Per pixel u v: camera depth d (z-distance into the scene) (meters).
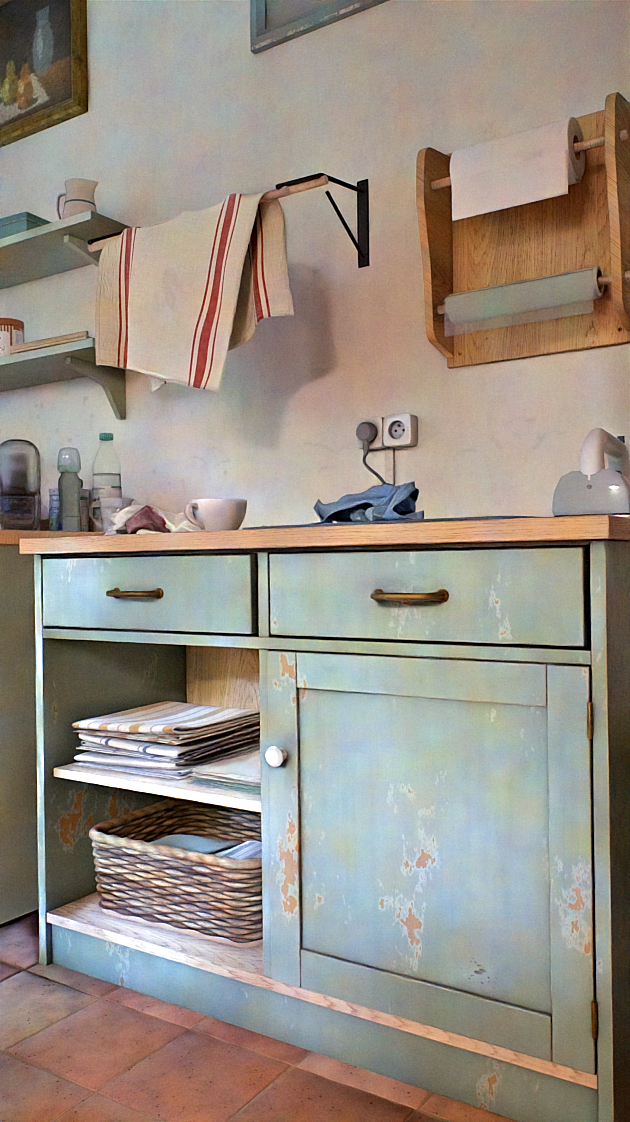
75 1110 1.365
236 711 1.995
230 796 1.629
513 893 1.310
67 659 1.917
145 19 2.337
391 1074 1.436
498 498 1.817
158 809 2.045
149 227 1.898
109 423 2.417
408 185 1.924
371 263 1.974
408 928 1.404
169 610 1.663
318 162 2.048
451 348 1.841
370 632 1.430
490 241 1.809
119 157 2.391
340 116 2.016
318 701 1.493
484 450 1.833
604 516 1.207
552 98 1.752
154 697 2.136
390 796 1.420
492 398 1.823
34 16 2.556
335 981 1.470
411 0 1.917
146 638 1.703
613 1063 1.233
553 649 1.275
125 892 1.816
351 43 1.999
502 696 1.310
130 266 1.935
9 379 2.481
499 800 1.321
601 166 1.688
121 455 2.393
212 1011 1.637
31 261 2.414
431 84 1.893
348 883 1.463
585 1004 1.247
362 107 1.984
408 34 1.922
